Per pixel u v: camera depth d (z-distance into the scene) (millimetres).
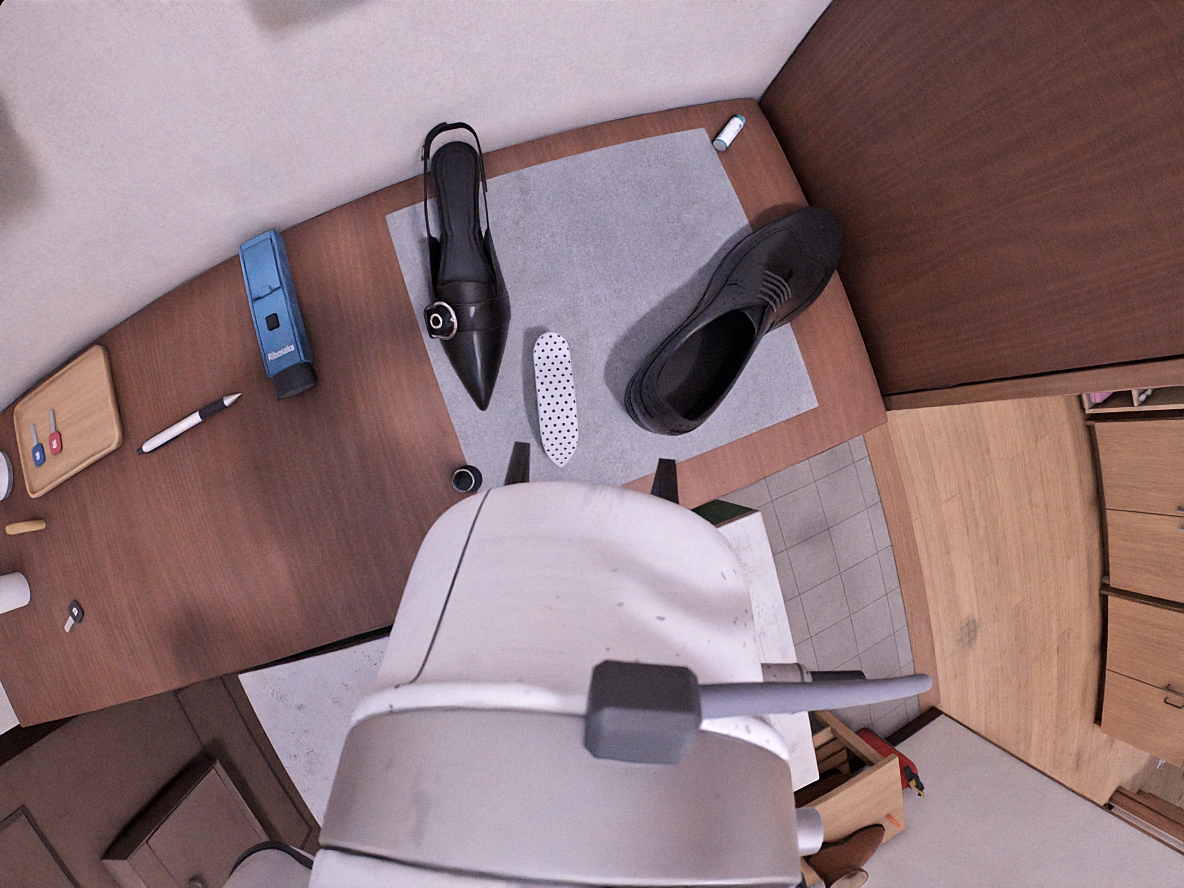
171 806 708
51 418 409
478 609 83
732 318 501
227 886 206
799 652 1560
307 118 321
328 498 467
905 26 293
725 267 481
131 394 434
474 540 96
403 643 84
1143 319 217
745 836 50
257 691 507
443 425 481
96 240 297
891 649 1610
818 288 479
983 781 1174
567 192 493
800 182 541
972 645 1668
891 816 1140
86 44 138
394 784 52
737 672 83
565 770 51
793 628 1556
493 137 465
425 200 411
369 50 281
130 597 434
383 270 472
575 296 495
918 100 328
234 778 1040
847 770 1462
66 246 275
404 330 476
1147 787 2075
